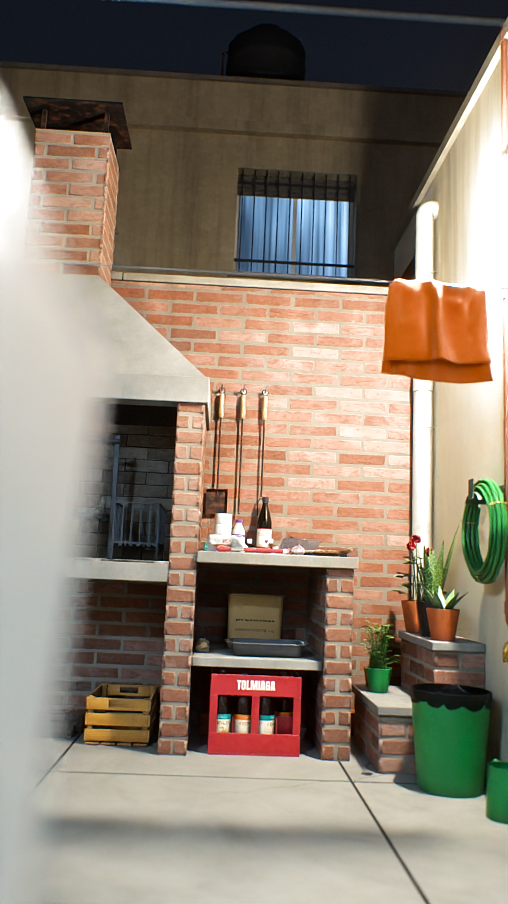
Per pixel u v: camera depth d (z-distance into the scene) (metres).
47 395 0.231
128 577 3.271
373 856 2.132
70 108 3.901
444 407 3.863
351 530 3.997
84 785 2.692
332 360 4.130
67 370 0.254
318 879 1.956
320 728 3.270
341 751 3.201
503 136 3.104
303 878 1.958
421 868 2.060
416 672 3.367
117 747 3.273
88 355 0.286
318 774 2.975
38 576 0.244
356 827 2.371
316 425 4.073
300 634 3.906
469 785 2.741
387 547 3.992
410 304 2.657
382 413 4.097
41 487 0.235
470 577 3.339
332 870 2.019
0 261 0.174
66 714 3.659
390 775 3.008
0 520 0.196
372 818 2.467
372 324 4.169
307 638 3.890
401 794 2.752
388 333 2.635
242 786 2.765
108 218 3.964
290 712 3.372
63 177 3.844
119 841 2.163
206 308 4.143
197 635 3.884
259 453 4.036
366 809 2.557
